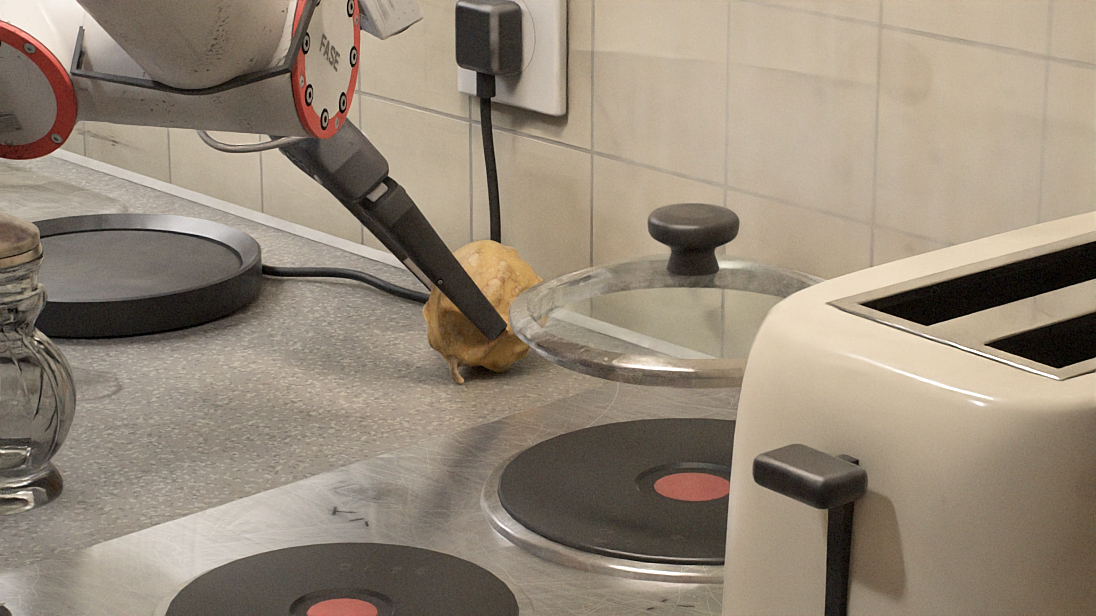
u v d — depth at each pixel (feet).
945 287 3.063
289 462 4.265
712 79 4.571
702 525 3.890
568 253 4.932
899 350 2.824
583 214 4.880
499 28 4.797
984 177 4.183
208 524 3.964
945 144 4.226
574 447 4.198
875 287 3.037
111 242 5.276
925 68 4.224
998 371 2.758
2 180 5.907
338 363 4.732
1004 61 4.107
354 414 4.479
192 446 4.334
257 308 5.039
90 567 3.809
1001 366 2.772
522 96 4.889
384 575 3.716
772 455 2.779
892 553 2.776
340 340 4.856
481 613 3.594
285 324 4.946
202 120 3.918
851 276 3.082
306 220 5.501
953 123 4.206
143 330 4.875
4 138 4.008
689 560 3.774
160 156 5.843
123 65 3.881
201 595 3.651
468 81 4.990
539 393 4.580
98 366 4.717
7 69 3.910
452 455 4.239
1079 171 4.046
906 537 2.758
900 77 4.265
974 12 4.130
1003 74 4.114
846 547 2.819
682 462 4.135
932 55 4.208
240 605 3.619
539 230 4.978
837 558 2.824
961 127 4.196
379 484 4.119
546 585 3.749
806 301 2.989
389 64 5.199
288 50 3.775
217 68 3.747
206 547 3.880
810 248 4.486
